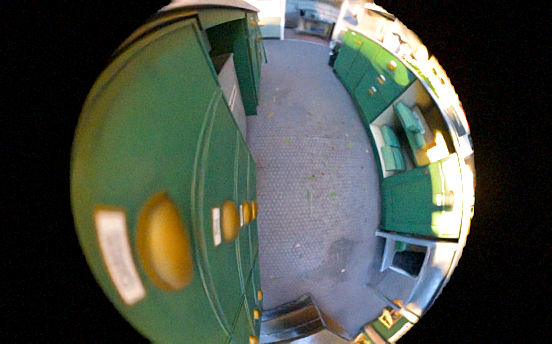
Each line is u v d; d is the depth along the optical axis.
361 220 0.763
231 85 0.416
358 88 0.783
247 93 0.681
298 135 0.897
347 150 0.876
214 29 0.167
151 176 0.060
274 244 0.746
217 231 0.171
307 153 0.868
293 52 1.273
